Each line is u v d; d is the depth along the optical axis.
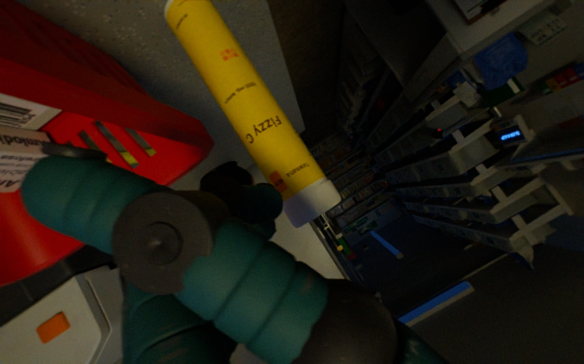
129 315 0.060
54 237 0.212
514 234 1.896
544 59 1.433
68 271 0.254
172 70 0.219
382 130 3.027
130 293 0.061
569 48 1.308
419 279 2.993
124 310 0.079
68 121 0.197
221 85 0.159
